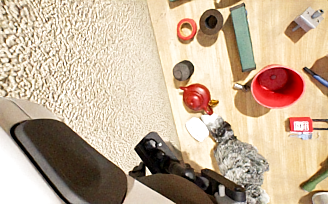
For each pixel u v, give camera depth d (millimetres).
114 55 485
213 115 588
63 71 357
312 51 446
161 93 704
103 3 461
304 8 426
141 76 590
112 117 465
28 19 313
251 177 519
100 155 54
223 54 532
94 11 434
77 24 391
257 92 471
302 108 499
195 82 603
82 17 403
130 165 519
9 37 291
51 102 333
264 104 447
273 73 488
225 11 489
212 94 593
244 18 429
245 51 454
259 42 482
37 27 322
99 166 51
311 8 420
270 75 493
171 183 96
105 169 50
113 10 492
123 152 495
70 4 380
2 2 293
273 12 447
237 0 468
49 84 332
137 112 560
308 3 422
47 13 339
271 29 461
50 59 336
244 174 517
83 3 408
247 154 563
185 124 683
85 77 401
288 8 435
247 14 434
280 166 589
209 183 181
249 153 564
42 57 325
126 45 531
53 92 338
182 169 133
